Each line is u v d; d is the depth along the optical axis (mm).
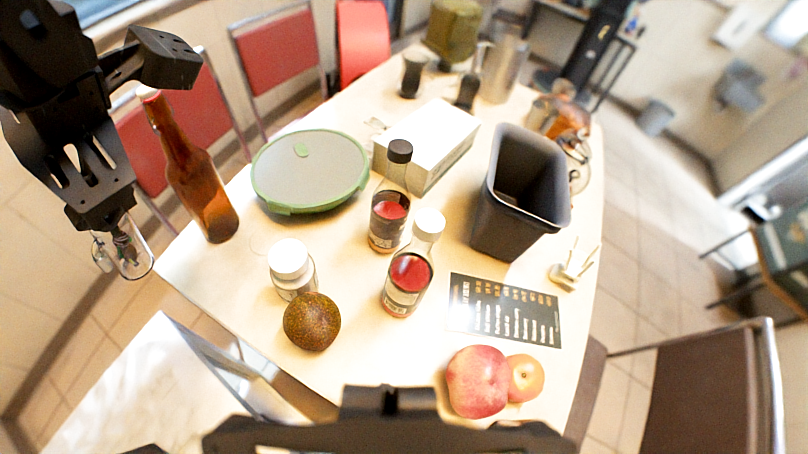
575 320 427
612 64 1986
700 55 1480
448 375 344
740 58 1293
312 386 375
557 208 357
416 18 2400
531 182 470
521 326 417
